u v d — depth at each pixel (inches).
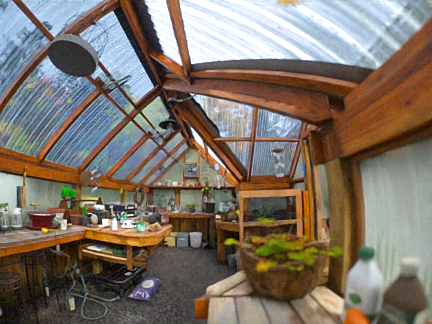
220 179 150.13
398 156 11.34
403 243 9.72
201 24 27.62
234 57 30.52
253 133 89.10
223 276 77.53
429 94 6.09
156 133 106.66
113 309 42.09
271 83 28.20
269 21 18.38
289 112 24.06
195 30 30.63
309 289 15.13
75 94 44.81
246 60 28.07
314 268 14.46
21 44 20.38
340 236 17.35
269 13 16.98
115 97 60.86
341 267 16.00
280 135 95.06
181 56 39.67
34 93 32.02
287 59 21.31
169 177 163.56
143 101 73.48
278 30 18.47
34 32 21.21
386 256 11.45
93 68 25.94
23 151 38.75
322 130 22.20
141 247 60.08
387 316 5.63
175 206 148.34
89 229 48.46
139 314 42.34
